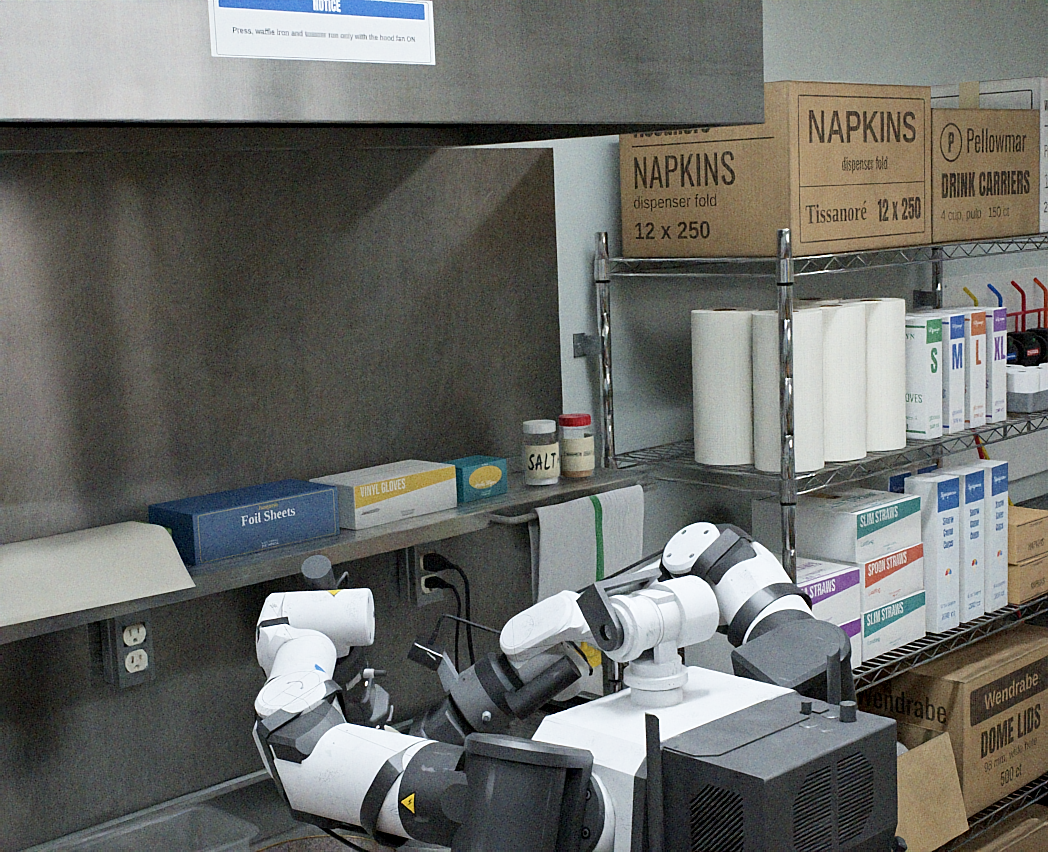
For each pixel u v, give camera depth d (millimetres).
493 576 2892
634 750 1414
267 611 1773
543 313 2932
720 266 3293
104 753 2353
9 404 2206
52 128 2119
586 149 2986
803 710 1477
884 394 2956
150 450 2370
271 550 2328
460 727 2017
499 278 2847
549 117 1929
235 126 2338
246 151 2449
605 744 1438
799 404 2769
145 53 1536
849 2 3545
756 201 2743
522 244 2881
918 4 3741
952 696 3255
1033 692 3448
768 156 2713
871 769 1432
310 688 1541
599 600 1492
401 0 1753
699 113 2127
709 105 2140
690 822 1392
